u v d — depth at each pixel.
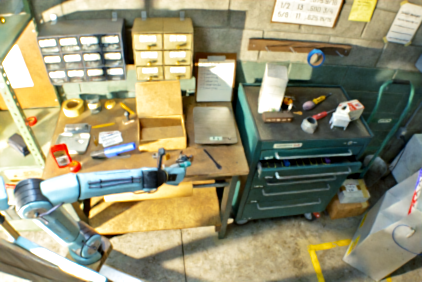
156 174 1.027
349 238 2.276
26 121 1.200
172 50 1.484
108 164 1.409
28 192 0.744
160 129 1.597
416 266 2.163
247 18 1.492
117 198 1.511
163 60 1.414
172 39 1.333
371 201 2.542
